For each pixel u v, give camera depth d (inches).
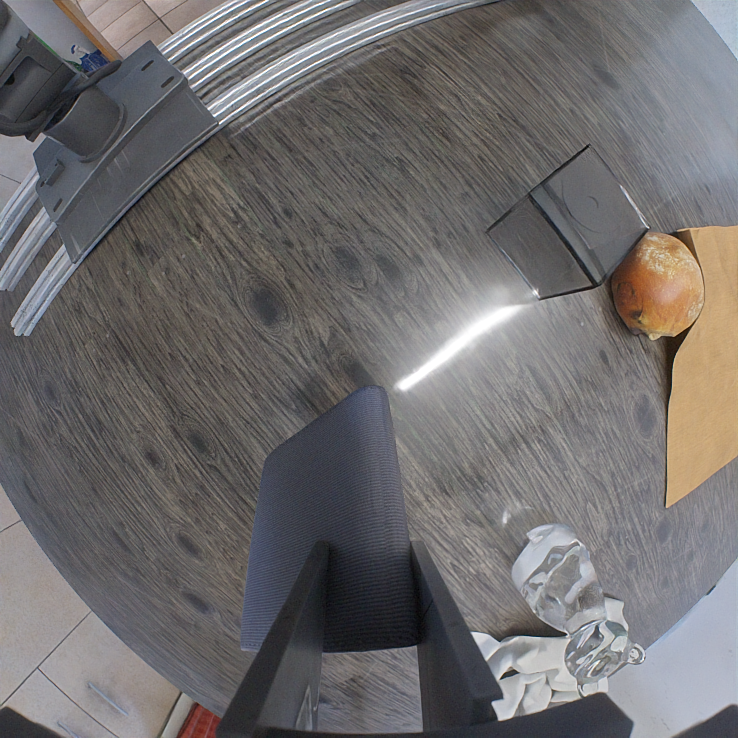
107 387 9.85
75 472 10.16
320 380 9.90
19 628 16.92
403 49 8.81
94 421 9.97
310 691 2.06
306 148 9.21
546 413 10.07
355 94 9.02
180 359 9.80
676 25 8.12
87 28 20.81
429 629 2.35
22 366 9.73
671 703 7.82
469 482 10.26
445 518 10.37
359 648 2.73
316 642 2.59
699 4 13.81
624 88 8.84
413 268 9.62
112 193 8.21
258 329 9.74
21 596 19.57
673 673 9.29
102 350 9.73
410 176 9.34
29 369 9.75
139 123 7.73
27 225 9.15
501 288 9.69
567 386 10.00
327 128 9.14
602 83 8.85
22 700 11.89
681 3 7.82
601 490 10.40
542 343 9.86
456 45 8.77
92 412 9.93
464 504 10.33
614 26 8.40
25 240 8.56
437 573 2.85
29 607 19.61
